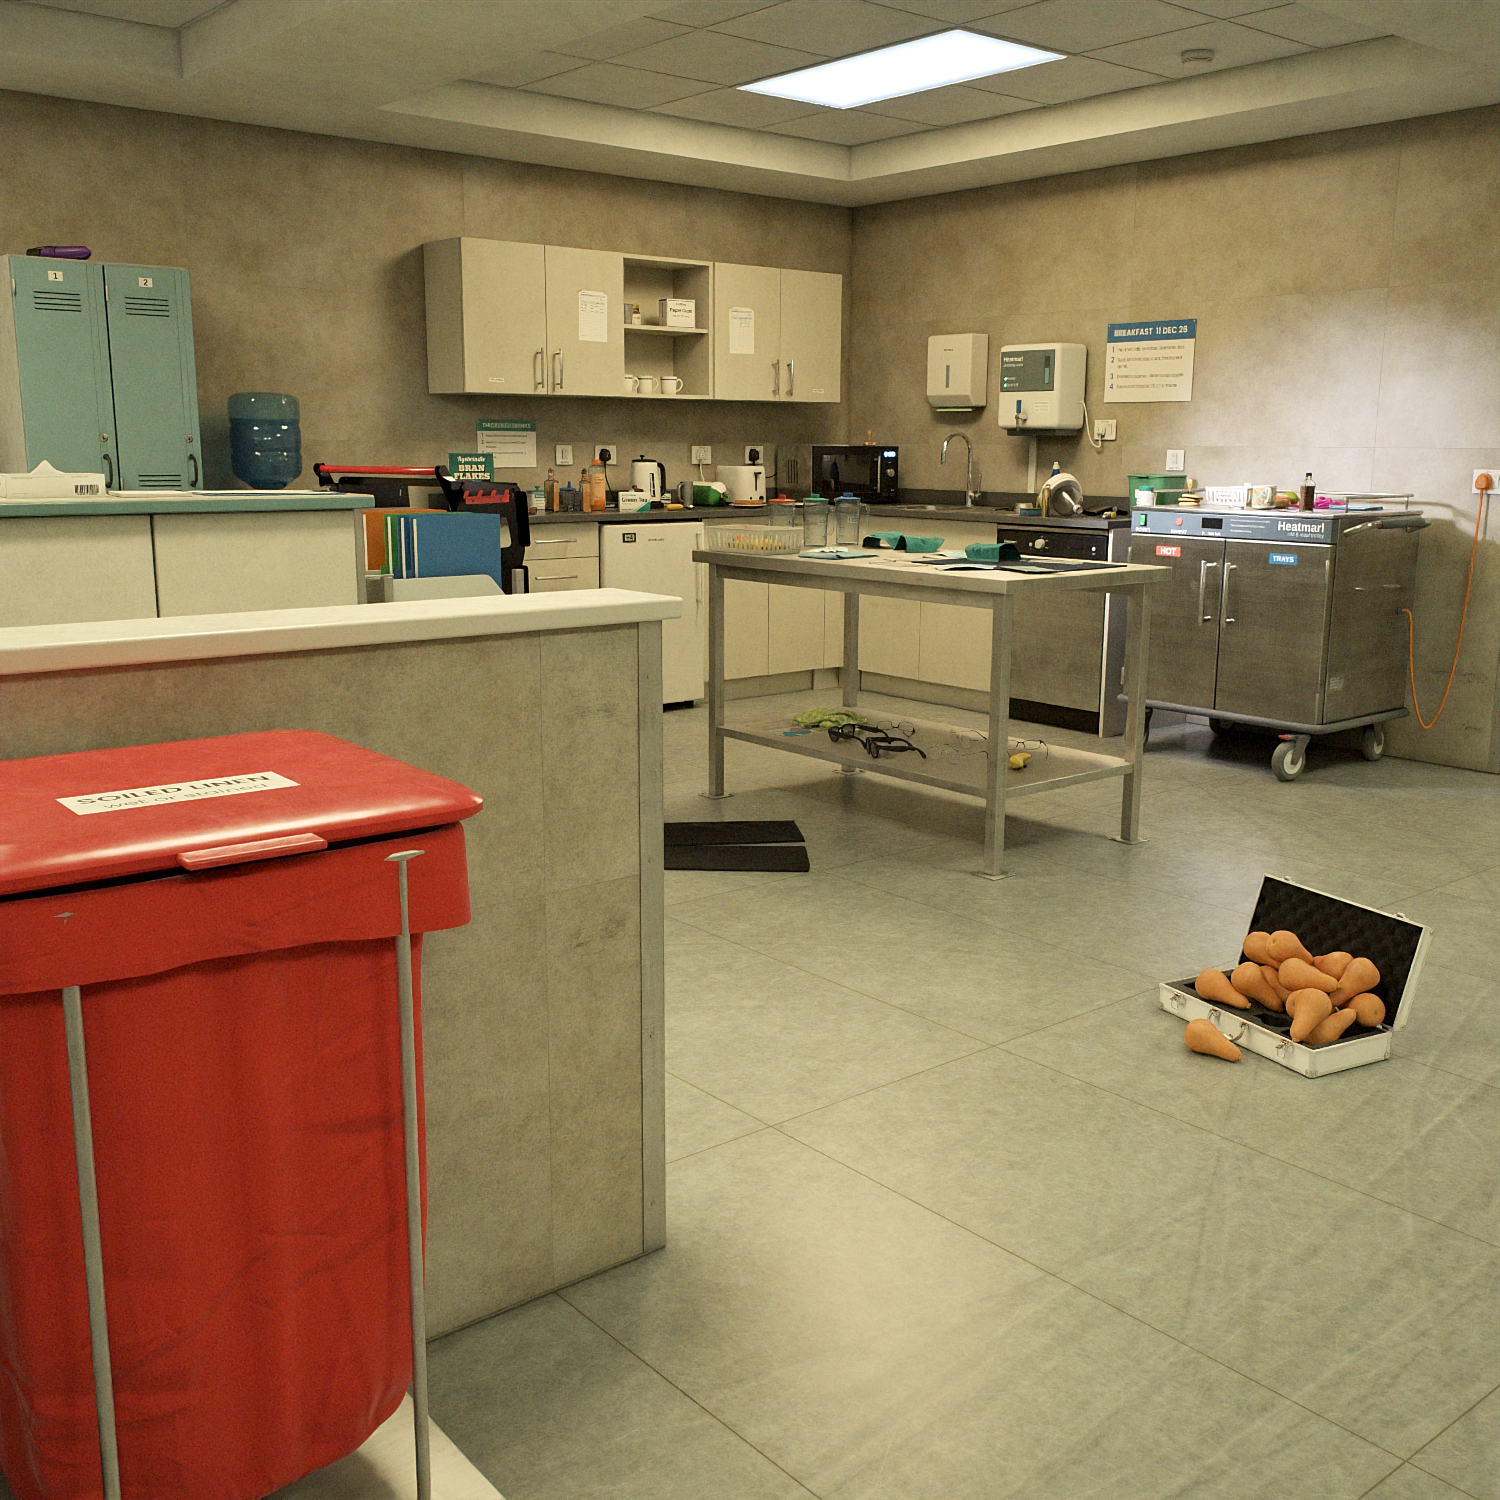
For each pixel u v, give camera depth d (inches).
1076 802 209.50
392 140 249.17
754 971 142.08
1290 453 248.40
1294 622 220.53
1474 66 197.56
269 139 239.55
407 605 80.32
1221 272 253.98
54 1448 54.25
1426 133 225.86
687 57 218.20
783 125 264.78
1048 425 274.67
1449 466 229.06
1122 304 269.44
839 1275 90.58
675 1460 74.17
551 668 82.04
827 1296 88.36
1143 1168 104.20
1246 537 224.78
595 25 178.78
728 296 284.64
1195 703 234.88
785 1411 77.94
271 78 206.89
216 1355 55.80
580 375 267.02
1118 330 270.42
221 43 196.80
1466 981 140.97
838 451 300.93
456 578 159.94
